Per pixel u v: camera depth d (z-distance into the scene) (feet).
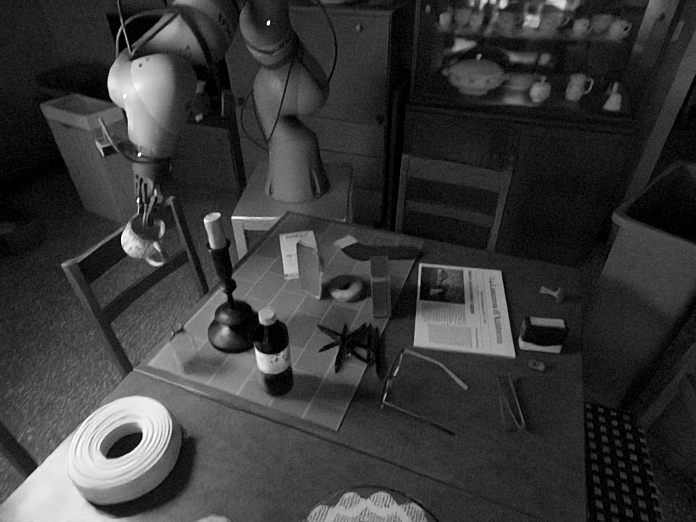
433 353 3.242
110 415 2.654
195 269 4.918
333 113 7.708
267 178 5.351
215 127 8.674
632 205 4.226
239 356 3.224
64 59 11.062
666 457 4.816
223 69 9.613
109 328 4.071
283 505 2.419
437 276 3.899
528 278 3.903
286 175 5.112
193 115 9.205
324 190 5.352
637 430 3.887
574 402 2.912
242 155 9.277
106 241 3.959
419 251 4.175
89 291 3.831
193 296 7.576
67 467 2.432
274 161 5.124
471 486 2.490
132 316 7.211
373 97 7.220
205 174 9.464
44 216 9.657
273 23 3.798
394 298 3.699
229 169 9.161
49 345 6.744
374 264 3.419
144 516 2.386
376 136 7.577
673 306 4.083
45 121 10.354
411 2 7.140
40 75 10.706
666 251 3.900
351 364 3.156
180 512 2.399
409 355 3.229
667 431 4.679
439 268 3.988
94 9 9.957
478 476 2.533
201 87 8.837
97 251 3.888
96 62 10.754
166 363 3.182
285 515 2.379
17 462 3.367
